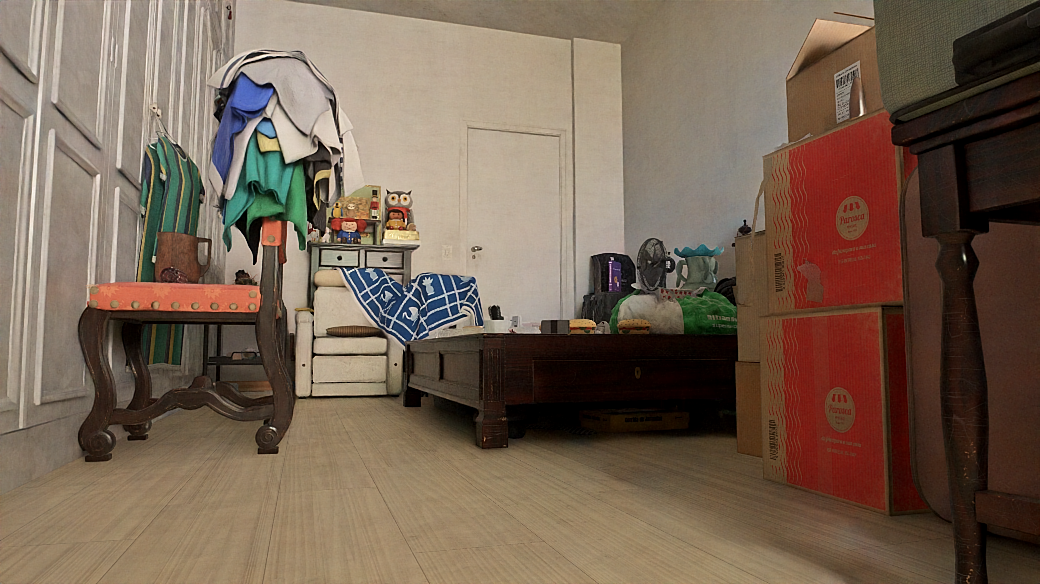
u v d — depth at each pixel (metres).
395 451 1.924
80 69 1.700
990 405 0.892
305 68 1.926
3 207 1.287
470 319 4.322
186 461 1.737
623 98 5.983
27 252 1.407
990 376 0.893
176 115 2.974
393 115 5.444
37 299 1.466
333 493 1.351
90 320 1.740
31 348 1.438
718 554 0.936
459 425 2.601
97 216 1.841
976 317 0.681
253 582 0.824
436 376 2.776
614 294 5.141
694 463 1.699
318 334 4.440
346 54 5.369
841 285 1.293
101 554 0.930
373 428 2.502
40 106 1.437
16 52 1.320
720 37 4.576
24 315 1.399
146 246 2.297
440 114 5.563
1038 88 0.580
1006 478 0.868
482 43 5.723
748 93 4.272
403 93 5.483
